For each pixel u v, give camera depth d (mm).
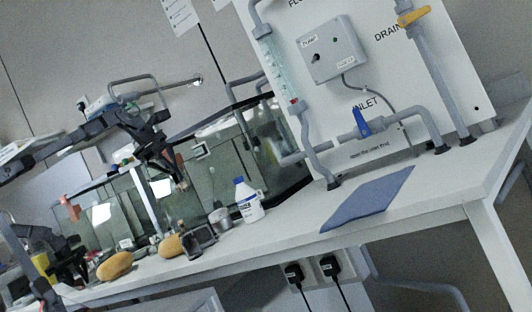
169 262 1347
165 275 1246
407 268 1634
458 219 818
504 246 784
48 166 2779
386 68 1187
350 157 1294
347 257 1081
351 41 1174
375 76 1207
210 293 1123
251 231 1238
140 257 1680
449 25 1084
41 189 2862
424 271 1601
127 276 1443
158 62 2100
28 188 2946
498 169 840
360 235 933
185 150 2119
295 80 1340
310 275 1146
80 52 2393
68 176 2670
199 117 2031
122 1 2148
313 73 1247
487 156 895
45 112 2680
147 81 2164
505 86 1334
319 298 1376
